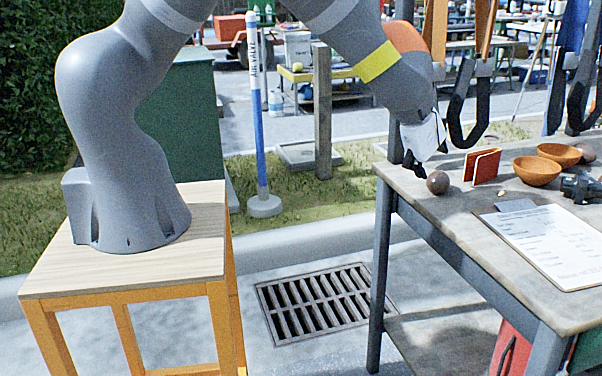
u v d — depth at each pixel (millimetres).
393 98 808
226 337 919
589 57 1291
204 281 850
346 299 2029
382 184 1282
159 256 909
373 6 735
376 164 1293
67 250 939
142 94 864
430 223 1154
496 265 831
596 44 1324
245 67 6878
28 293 809
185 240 962
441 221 988
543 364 745
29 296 812
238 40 7050
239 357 1498
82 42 790
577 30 1179
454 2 7998
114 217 904
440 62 1093
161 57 828
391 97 806
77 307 839
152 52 820
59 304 830
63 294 820
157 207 938
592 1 1292
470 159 1143
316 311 1961
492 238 916
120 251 915
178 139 2281
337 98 4760
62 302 829
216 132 2324
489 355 1381
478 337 1454
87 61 769
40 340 859
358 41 750
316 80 2595
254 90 2208
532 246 875
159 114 2200
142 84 849
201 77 2185
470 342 1436
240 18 6912
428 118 933
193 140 2306
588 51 1291
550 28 5165
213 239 962
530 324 839
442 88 5574
